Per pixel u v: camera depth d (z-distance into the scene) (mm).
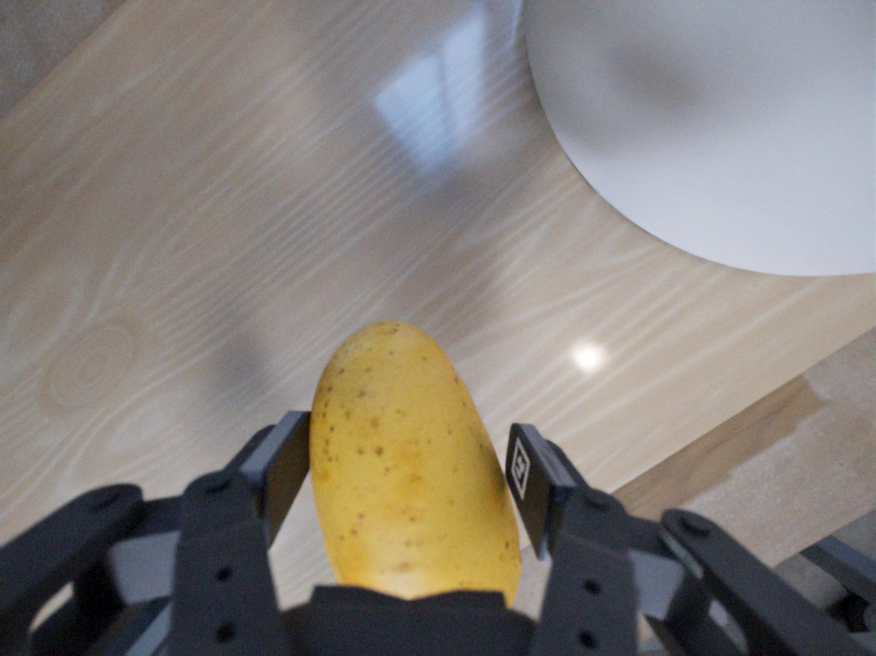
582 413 181
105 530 64
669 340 176
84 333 212
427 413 104
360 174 191
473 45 183
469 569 102
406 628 52
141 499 72
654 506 181
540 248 182
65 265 212
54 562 56
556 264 181
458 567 100
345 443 100
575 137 158
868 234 102
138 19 203
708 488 178
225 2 197
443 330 188
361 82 190
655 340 177
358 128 191
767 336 171
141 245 206
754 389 172
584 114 141
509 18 181
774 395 174
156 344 207
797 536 174
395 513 97
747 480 176
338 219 193
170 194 204
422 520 98
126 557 68
